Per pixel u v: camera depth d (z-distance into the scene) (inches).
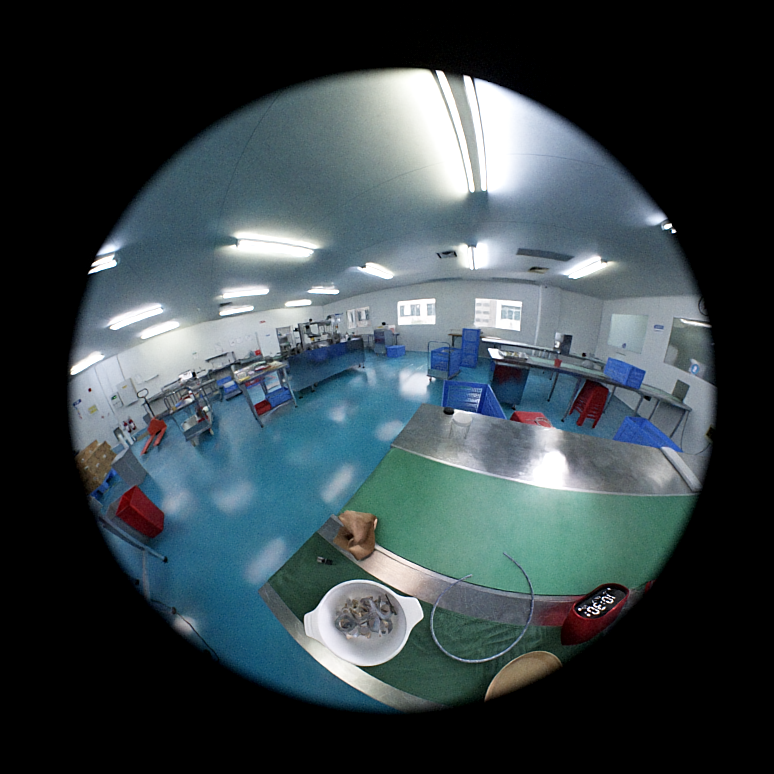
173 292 32.58
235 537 20.66
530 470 13.85
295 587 5.21
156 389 68.25
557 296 103.79
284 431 70.18
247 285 87.66
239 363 182.77
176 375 94.58
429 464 17.74
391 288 216.40
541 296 115.82
